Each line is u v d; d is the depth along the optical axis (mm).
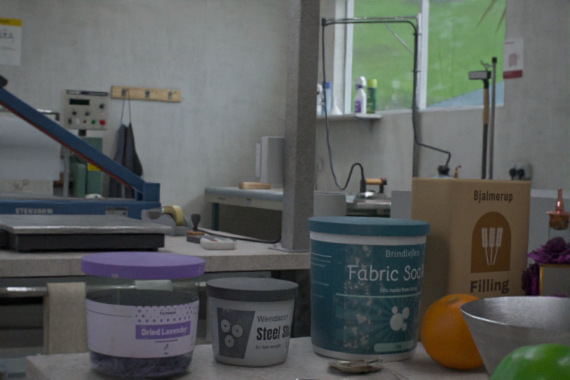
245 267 1746
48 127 2221
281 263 1786
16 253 1607
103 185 5815
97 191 4955
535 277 769
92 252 1681
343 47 6040
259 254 1762
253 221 6380
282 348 780
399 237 797
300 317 3271
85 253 1657
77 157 5096
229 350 769
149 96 5932
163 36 5984
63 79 5653
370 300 795
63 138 2241
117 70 5832
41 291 1478
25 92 5533
